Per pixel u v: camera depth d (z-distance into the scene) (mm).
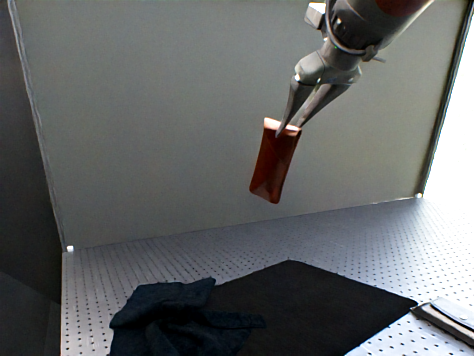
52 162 1075
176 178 1219
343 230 1208
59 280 2290
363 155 1423
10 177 1950
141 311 677
